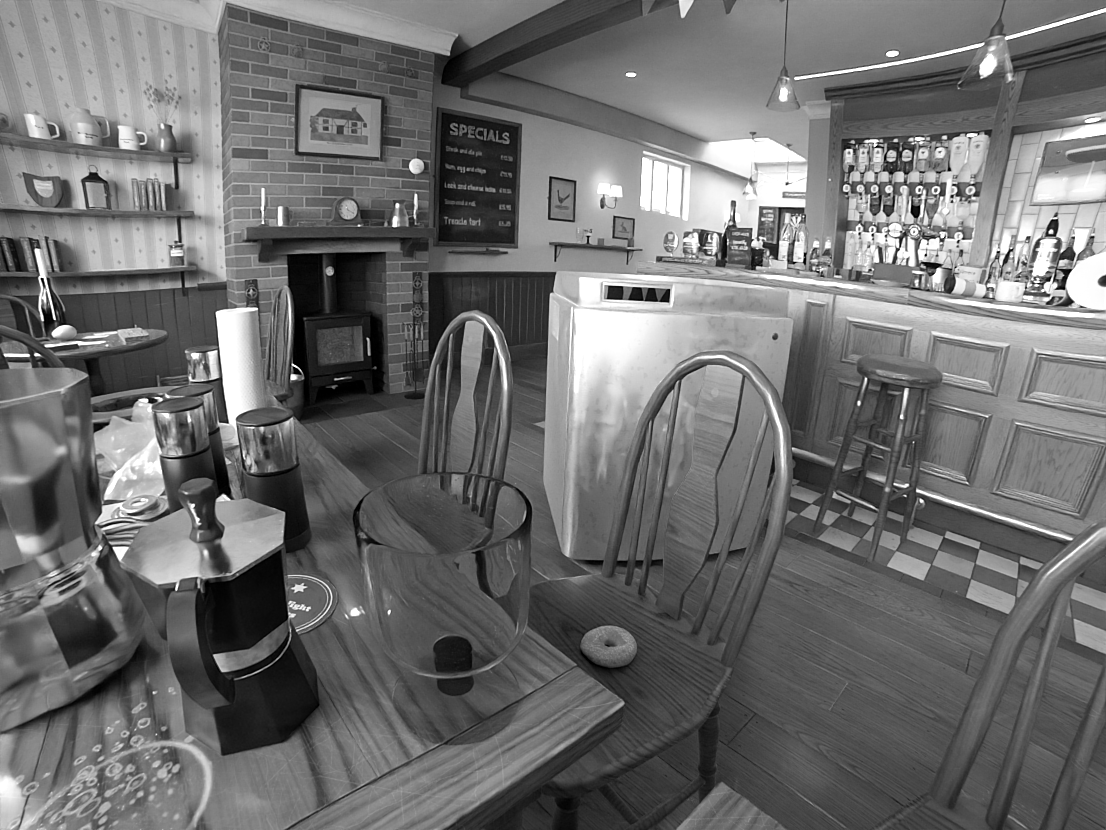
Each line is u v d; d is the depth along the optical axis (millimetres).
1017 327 1664
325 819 225
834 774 919
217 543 249
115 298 2740
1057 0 2226
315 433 2887
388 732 285
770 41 2987
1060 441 1615
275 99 2685
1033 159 2979
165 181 2766
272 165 2795
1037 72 2706
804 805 858
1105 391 1502
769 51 3148
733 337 1533
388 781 251
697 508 804
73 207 2485
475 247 4500
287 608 274
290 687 277
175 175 2790
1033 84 2728
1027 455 1703
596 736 309
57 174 2406
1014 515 1753
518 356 5111
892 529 1975
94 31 2364
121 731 257
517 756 276
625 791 911
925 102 3179
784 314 1597
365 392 3789
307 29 2674
